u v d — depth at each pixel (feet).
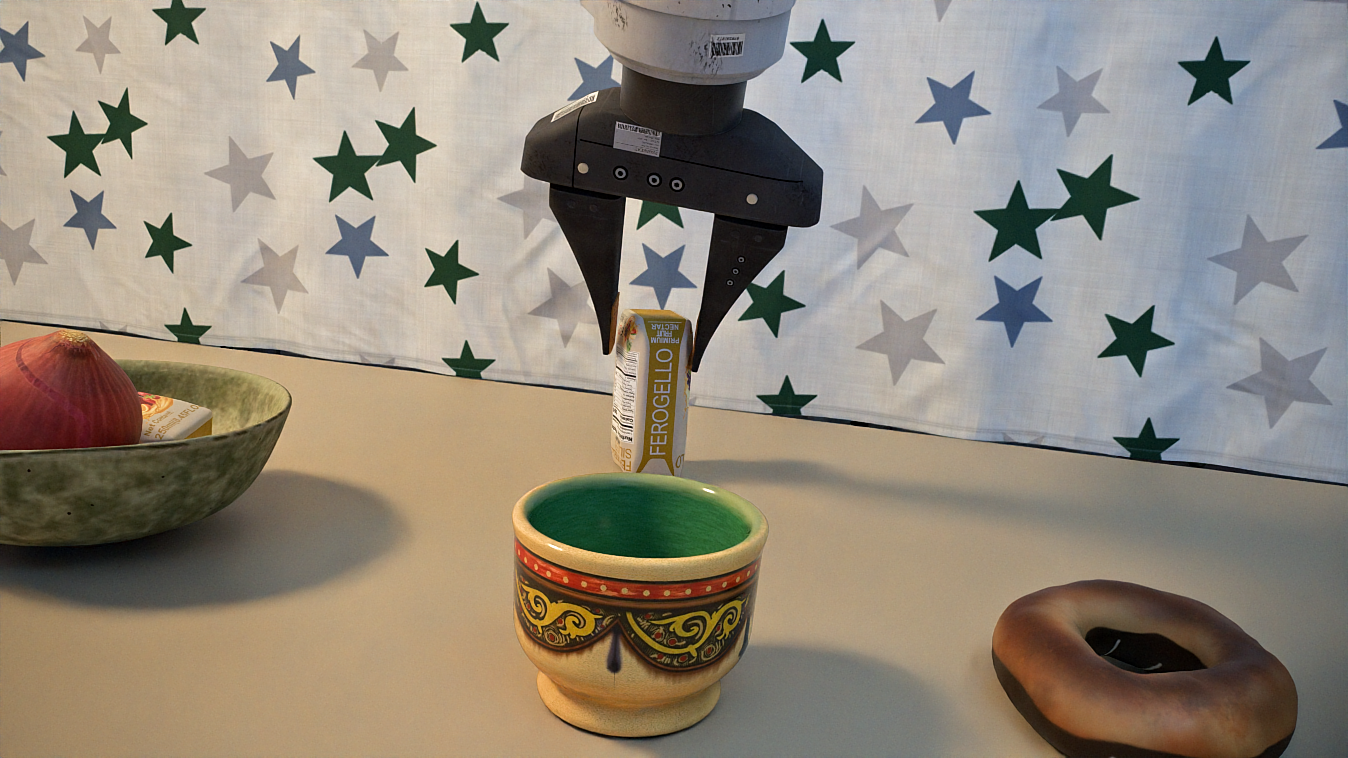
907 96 2.416
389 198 2.750
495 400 2.533
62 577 1.365
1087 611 1.278
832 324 2.573
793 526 1.784
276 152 2.812
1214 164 2.301
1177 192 2.318
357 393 2.497
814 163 1.711
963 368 2.477
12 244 3.033
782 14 1.481
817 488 2.014
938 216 2.438
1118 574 1.673
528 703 1.139
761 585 1.517
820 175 1.699
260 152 2.821
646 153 1.640
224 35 2.758
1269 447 2.392
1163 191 2.323
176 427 1.516
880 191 2.480
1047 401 2.486
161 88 2.801
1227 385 2.403
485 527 1.666
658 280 2.604
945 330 2.477
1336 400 2.332
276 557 1.484
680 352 1.924
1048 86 2.335
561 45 2.563
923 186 2.439
